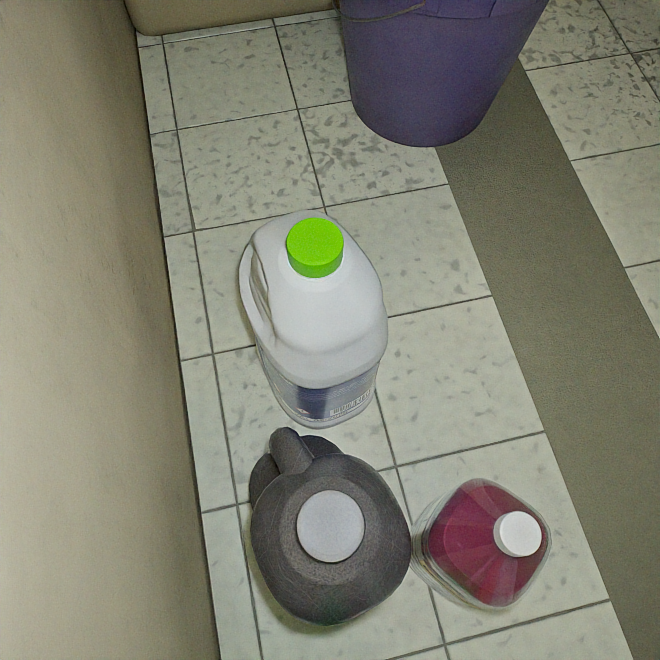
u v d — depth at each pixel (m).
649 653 0.615
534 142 0.900
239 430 0.708
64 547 0.298
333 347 0.495
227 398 0.724
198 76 0.947
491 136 0.903
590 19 1.012
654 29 1.004
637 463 0.698
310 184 0.861
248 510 0.670
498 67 0.748
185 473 0.647
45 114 0.413
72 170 0.452
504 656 0.612
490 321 0.772
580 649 0.616
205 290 0.786
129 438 0.457
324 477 0.434
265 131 0.901
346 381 0.560
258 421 0.713
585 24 1.007
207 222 0.833
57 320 0.356
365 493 0.430
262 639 0.616
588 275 0.803
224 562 0.647
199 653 0.539
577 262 0.812
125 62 0.825
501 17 0.650
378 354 0.545
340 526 0.390
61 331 0.359
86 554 0.325
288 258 0.462
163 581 0.469
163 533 0.500
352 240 0.498
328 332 0.483
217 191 0.854
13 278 0.304
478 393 0.731
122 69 0.786
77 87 0.519
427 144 0.878
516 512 0.430
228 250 0.812
